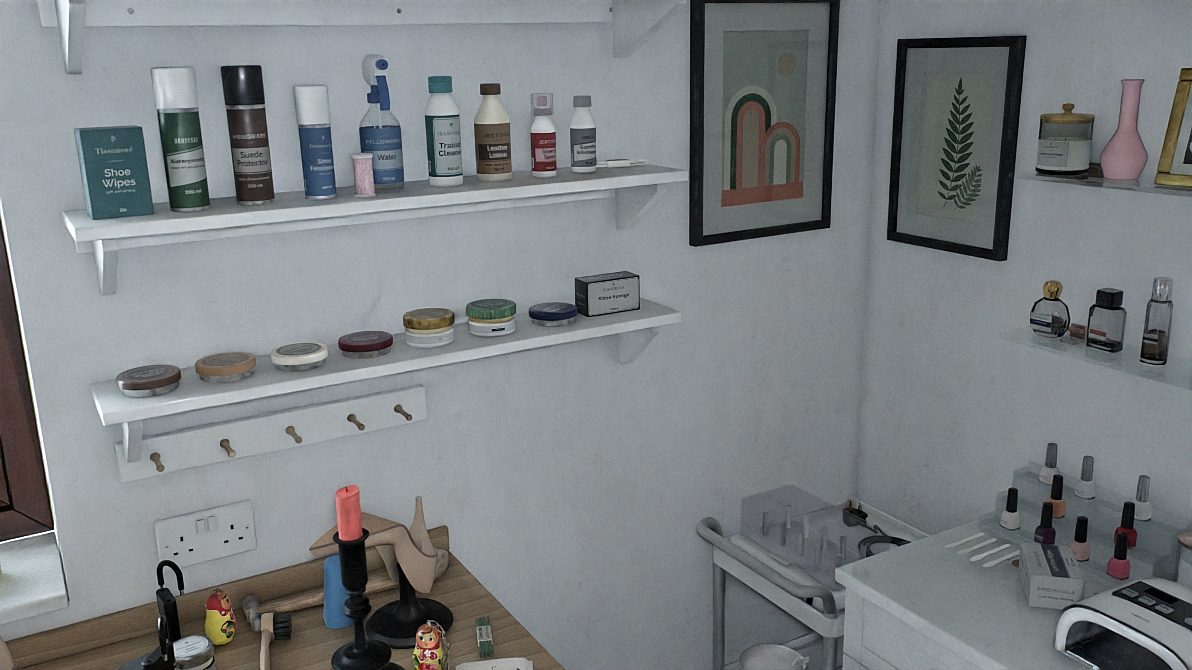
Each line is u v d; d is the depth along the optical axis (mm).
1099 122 1742
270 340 1634
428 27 1652
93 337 1505
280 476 1690
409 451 1797
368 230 1674
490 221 1779
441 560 1755
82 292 1485
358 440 1745
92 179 1348
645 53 1860
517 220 1804
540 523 1968
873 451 2323
